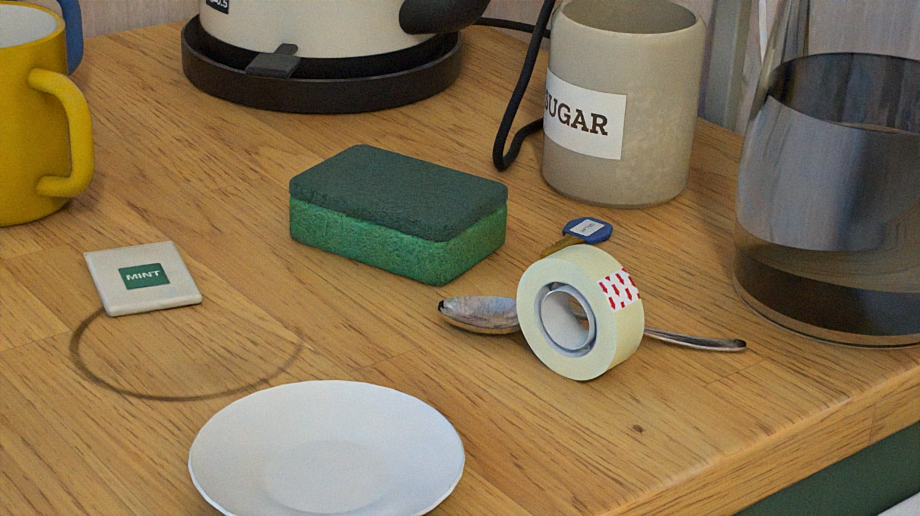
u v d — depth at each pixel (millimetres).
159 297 697
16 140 746
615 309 628
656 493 589
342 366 660
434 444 588
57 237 760
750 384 659
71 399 628
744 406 643
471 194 748
